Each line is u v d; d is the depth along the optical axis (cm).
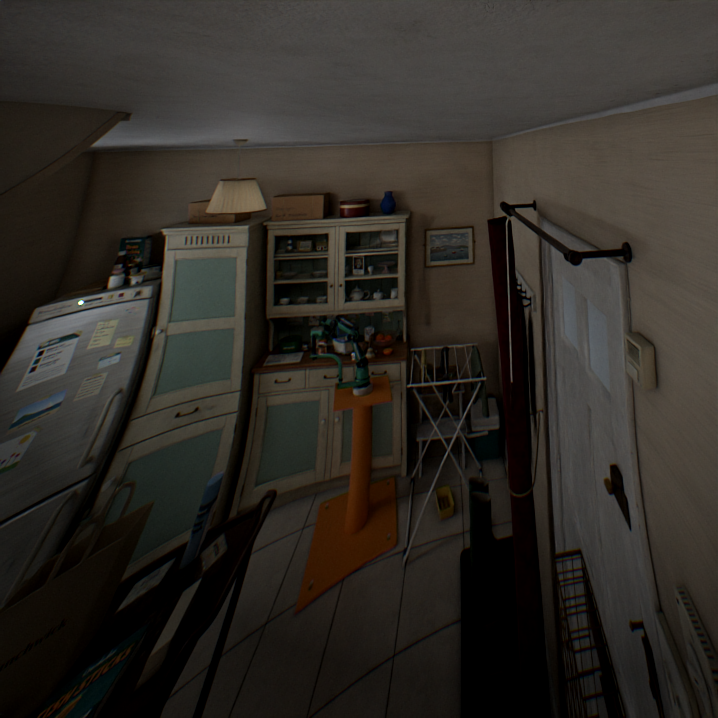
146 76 66.6
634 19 45.5
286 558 310.0
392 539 304.0
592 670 163.7
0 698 215.4
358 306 382.9
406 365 371.4
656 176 120.8
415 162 437.2
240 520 238.8
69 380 320.5
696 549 107.0
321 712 259.2
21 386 318.7
